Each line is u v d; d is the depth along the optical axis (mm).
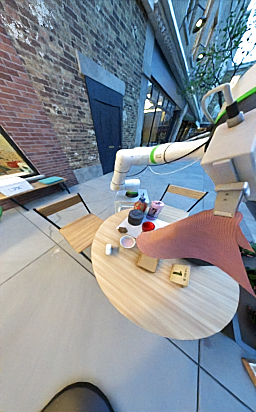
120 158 493
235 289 350
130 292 344
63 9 1193
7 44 1028
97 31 1521
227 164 89
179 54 3093
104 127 2433
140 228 587
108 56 1795
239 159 84
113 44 1766
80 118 1926
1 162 3364
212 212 119
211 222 122
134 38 1999
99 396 462
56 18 1185
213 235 130
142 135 9598
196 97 7893
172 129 7407
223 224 111
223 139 100
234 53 10514
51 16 1153
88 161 2573
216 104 15510
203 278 378
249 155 78
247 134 84
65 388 483
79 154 2277
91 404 443
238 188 104
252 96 116
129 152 484
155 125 8546
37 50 1188
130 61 2165
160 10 1965
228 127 103
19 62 1129
